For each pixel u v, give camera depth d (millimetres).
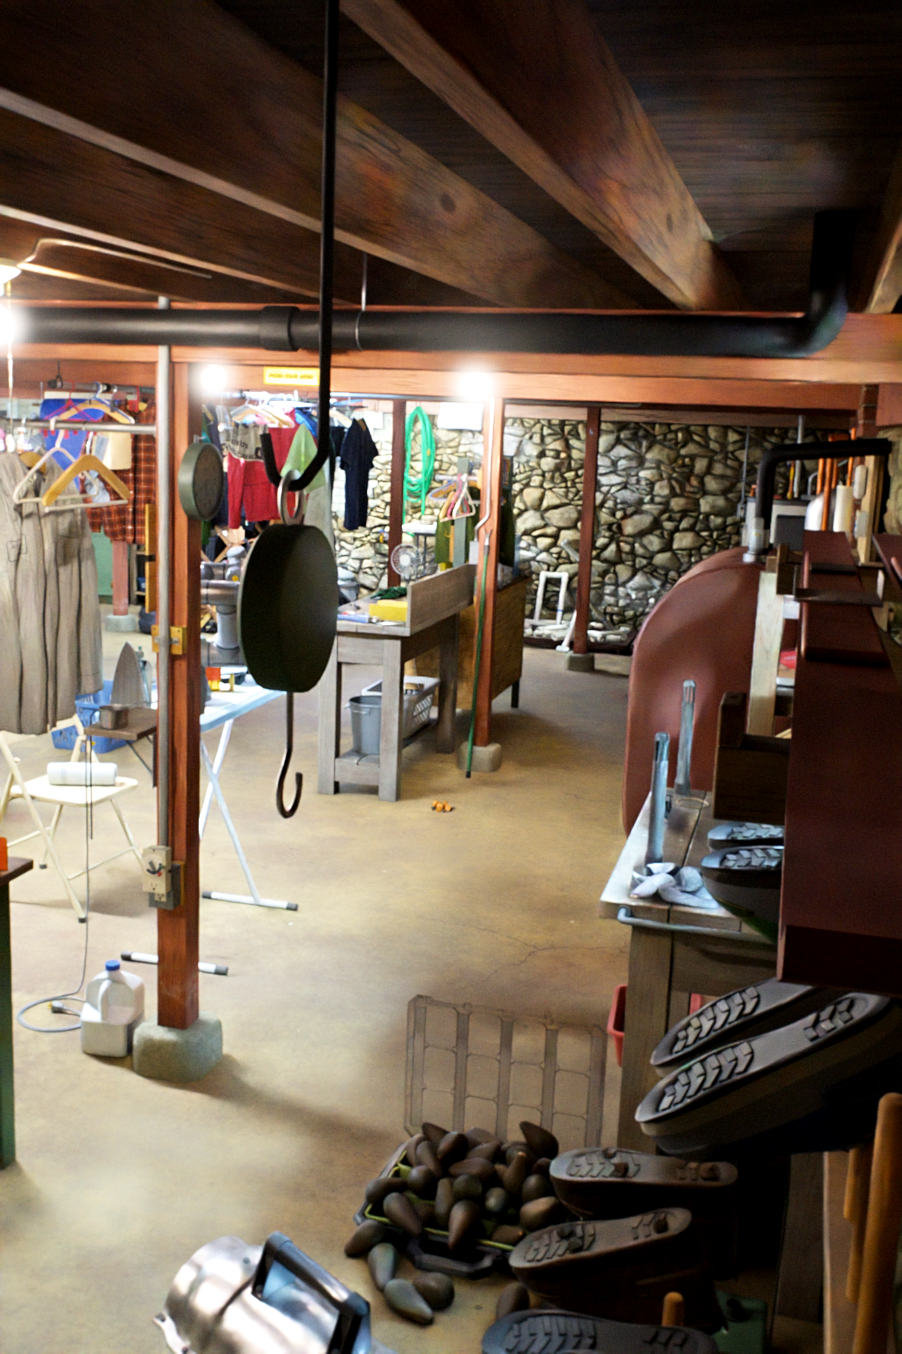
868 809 537
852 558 1518
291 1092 3669
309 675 885
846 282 2778
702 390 6486
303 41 1644
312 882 5318
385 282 3412
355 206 1984
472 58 1035
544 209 2874
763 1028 1433
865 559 4716
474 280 2676
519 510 11896
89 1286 2830
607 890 2760
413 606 6259
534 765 7259
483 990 4372
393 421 10183
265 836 5871
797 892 403
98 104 1281
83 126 1280
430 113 2005
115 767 5002
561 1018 4189
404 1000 4275
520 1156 3036
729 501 11363
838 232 2752
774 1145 1307
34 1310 2748
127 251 2958
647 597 11648
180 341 3193
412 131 2137
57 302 3449
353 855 5663
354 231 1989
